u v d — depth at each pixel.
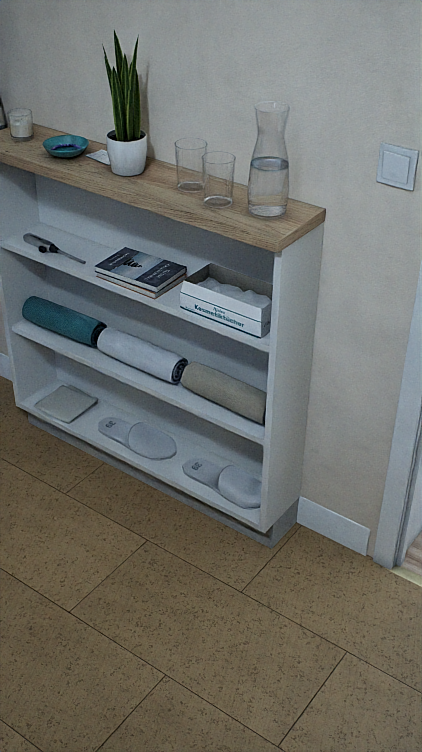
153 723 1.909
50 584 2.225
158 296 2.128
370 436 2.118
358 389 2.072
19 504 2.460
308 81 1.774
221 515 2.392
